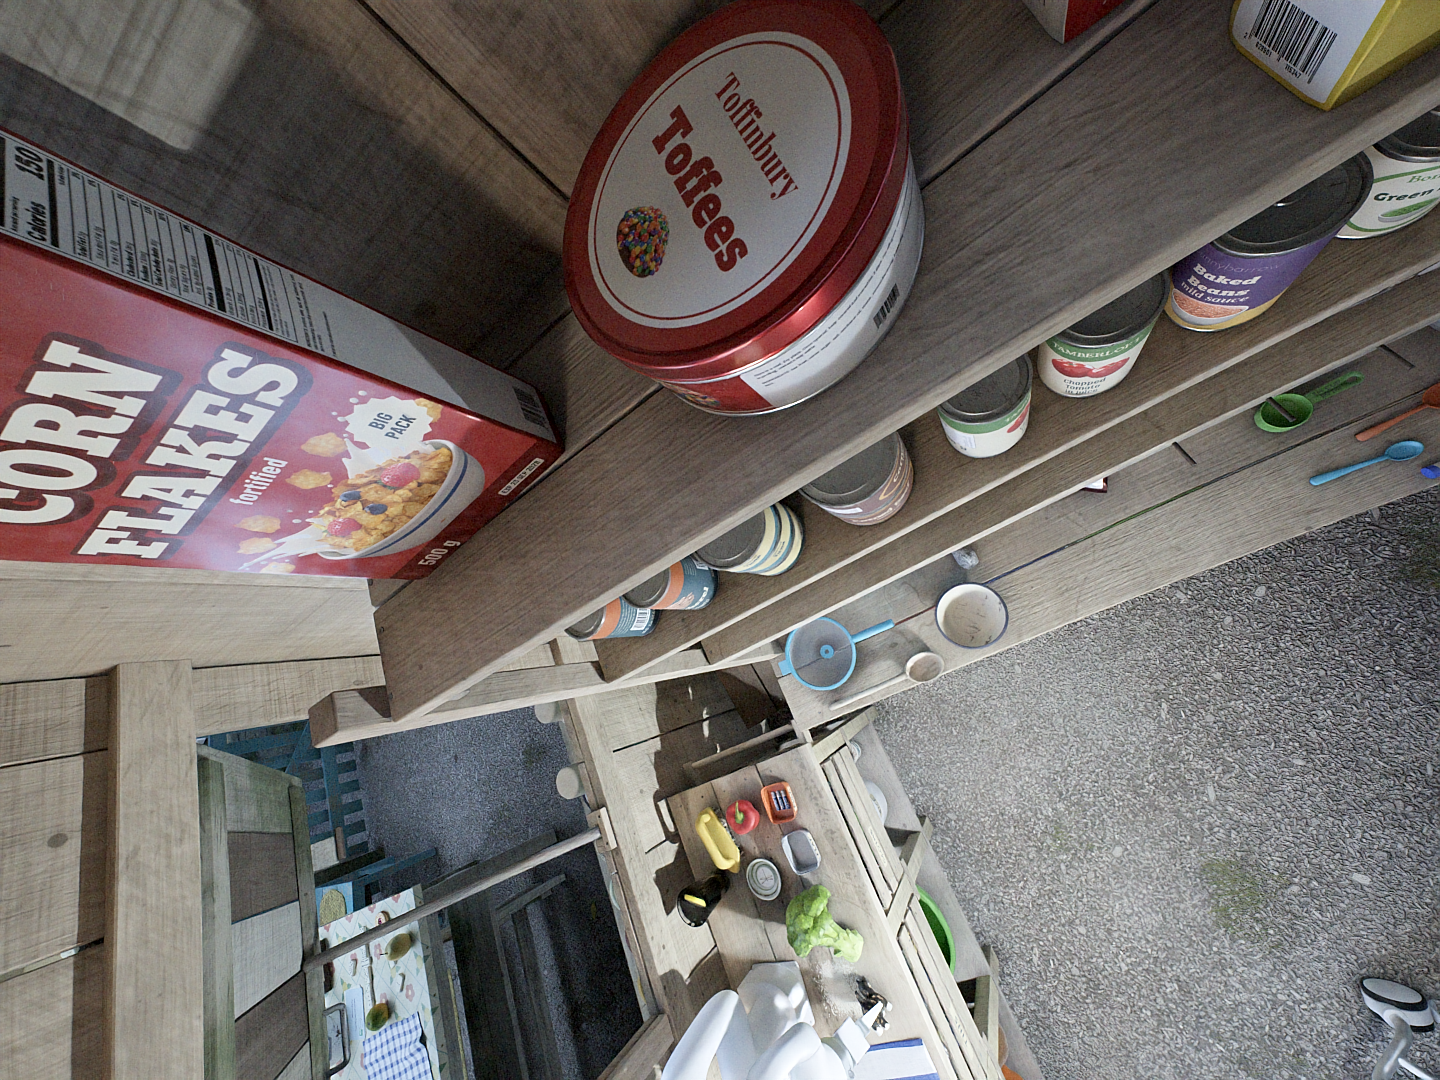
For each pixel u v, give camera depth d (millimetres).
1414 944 1419
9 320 204
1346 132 224
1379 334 633
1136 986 1650
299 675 939
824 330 266
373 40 293
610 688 787
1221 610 1645
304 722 4051
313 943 1205
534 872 2820
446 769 3238
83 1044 615
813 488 513
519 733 2983
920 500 567
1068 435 509
